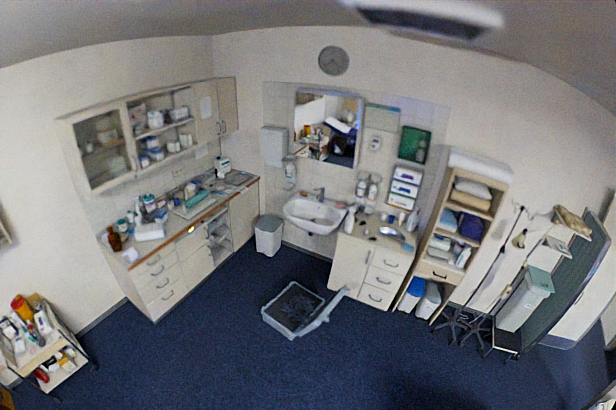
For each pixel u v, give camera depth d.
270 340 2.145
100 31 1.147
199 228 2.419
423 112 1.638
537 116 0.961
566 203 0.930
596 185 0.603
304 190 2.733
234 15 1.380
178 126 2.507
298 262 3.007
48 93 1.401
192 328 2.286
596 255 0.507
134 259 1.851
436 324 1.971
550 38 0.294
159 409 1.554
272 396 1.670
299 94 2.080
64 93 1.508
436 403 1.282
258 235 3.034
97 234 2.098
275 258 3.094
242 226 3.061
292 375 1.821
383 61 1.654
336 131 2.039
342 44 1.783
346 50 1.791
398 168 1.919
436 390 1.387
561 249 0.933
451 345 1.693
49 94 1.410
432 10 0.551
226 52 2.484
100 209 2.072
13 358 1.148
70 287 1.953
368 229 2.117
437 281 2.143
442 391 1.356
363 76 1.820
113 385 1.692
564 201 0.945
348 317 2.269
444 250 1.840
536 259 1.277
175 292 2.371
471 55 1.169
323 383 1.720
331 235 2.777
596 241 0.539
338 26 1.717
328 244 2.860
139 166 1.967
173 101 2.380
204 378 1.832
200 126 2.394
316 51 1.949
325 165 2.440
